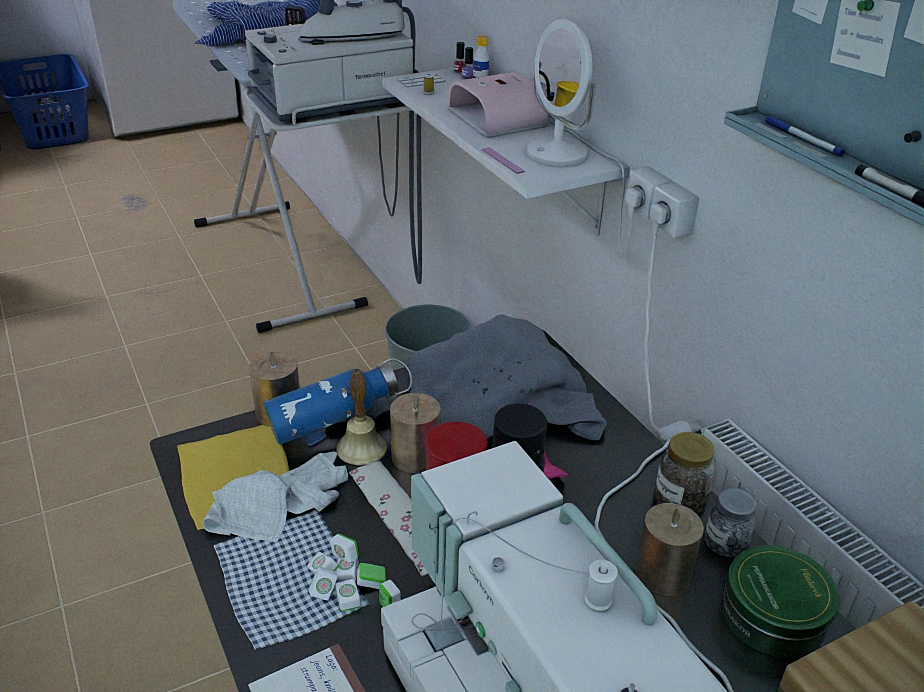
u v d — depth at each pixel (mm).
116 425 2610
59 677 1932
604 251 1950
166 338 2973
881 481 1419
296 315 3052
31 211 3688
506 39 2091
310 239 3546
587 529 913
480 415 1490
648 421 1963
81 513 2324
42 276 3275
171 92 4271
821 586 1187
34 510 2329
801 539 1477
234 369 2843
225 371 2833
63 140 4221
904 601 1378
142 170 4037
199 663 1969
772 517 1524
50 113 4261
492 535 943
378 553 1297
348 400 1431
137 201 3783
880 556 1399
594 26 1783
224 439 1487
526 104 1905
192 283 3258
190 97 4325
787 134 1364
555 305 2198
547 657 822
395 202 2740
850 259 1364
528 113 1913
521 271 2309
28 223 3604
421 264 2664
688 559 1209
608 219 1907
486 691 1021
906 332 1307
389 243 3111
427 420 1385
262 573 1260
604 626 851
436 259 2781
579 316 2110
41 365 2837
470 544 932
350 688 1109
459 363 1609
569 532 947
